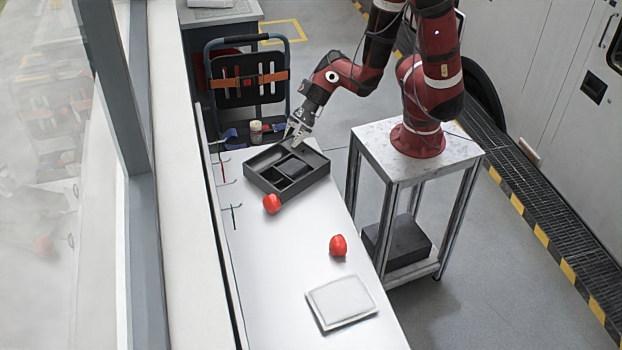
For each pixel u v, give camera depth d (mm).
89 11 866
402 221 2255
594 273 2576
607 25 2154
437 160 1736
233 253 1348
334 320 1177
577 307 2207
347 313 1190
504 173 2890
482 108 3368
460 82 1343
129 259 971
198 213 1118
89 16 872
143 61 1535
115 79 972
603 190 2421
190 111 1404
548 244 2486
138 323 867
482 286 2294
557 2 2496
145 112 1334
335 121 3213
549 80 2680
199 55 2976
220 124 2387
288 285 1276
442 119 1444
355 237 1400
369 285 1281
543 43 2668
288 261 1333
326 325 1170
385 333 1179
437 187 2782
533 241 2500
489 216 2625
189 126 1353
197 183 1189
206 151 1333
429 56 1258
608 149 2342
